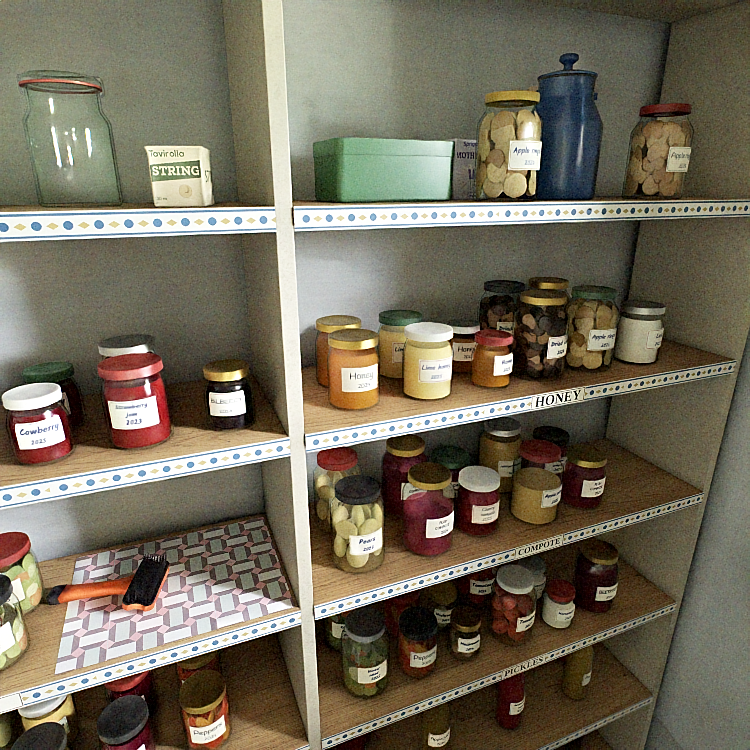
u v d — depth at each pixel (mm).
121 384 717
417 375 880
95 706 1055
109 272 897
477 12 990
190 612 869
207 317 982
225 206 673
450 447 1168
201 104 870
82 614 865
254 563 982
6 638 754
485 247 1157
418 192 822
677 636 1379
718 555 1240
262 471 1093
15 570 839
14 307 861
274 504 994
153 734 1001
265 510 1130
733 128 1042
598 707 1391
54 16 765
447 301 1164
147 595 864
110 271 898
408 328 886
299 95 921
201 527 1088
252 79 684
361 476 978
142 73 826
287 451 771
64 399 765
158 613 867
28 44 764
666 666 1425
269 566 974
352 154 761
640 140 928
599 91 1140
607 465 1323
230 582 935
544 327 942
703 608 1296
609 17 1094
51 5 760
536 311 995
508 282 1090
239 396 767
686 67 1115
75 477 670
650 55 1159
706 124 1091
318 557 999
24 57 767
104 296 906
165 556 942
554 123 888
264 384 918
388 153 781
